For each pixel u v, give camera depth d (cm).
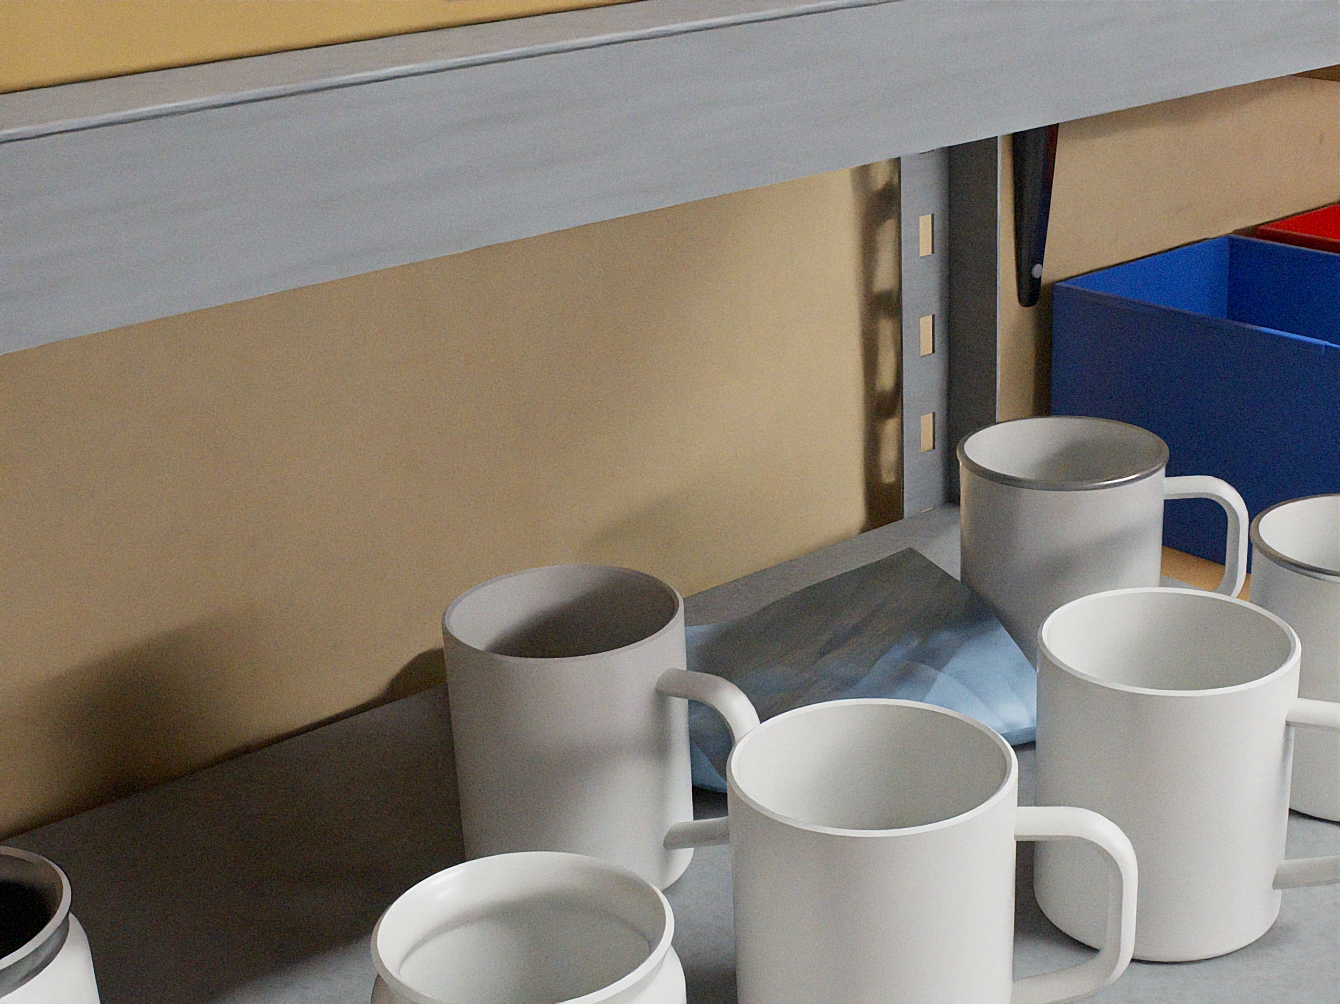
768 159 37.7
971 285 98.0
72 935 53.0
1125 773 61.4
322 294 80.3
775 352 96.3
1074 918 64.4
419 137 32.9
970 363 99.4
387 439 83.8
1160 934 62.9
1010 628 80.4
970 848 54.2
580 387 89.5
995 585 80.3
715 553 97.0
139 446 76.9
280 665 83.2
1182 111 110.9
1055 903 65.2
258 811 75.9
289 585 82.6
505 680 65.1
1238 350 97.0
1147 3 43.3
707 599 92.8
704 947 65.8
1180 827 61.5
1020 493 78.1
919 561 86.0
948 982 55.2
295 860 72.4
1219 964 63.2
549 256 86.7
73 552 76.3
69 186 29.4
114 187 29.9
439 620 87.7
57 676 77.1
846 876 53.8
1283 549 74.7
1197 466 100.8
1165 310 99.8
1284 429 96.0
